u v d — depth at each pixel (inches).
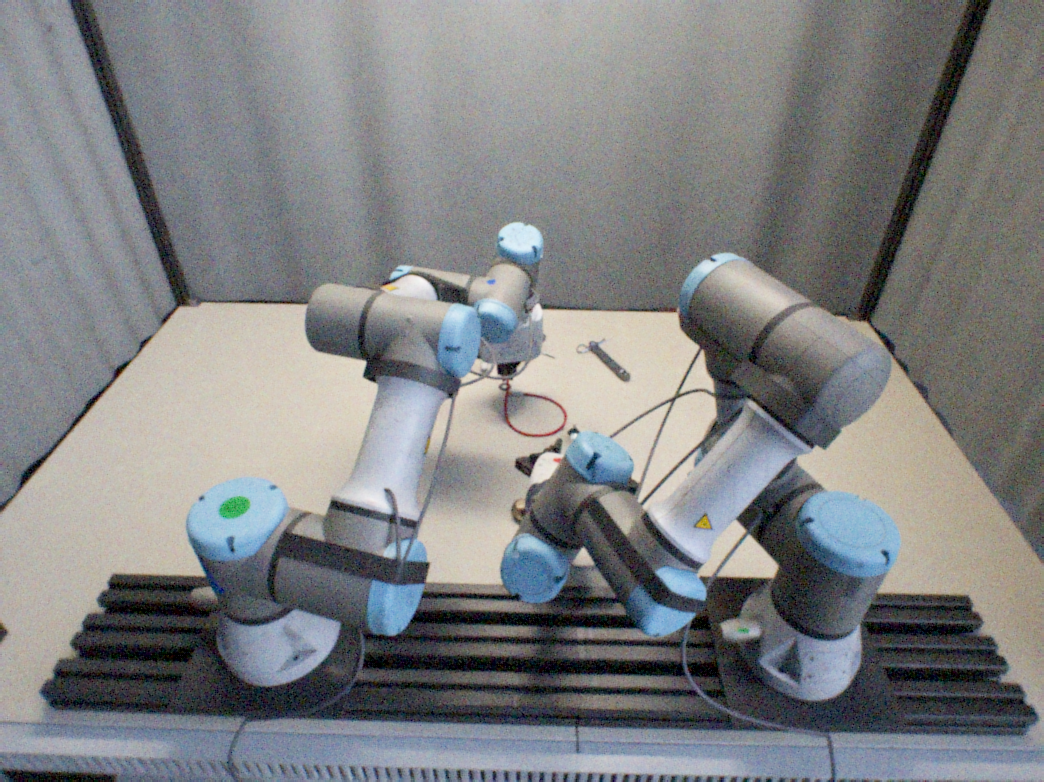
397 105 45.44
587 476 22.78
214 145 47.77
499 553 34.86
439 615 30.50
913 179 46.80
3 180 36.62
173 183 49.30
